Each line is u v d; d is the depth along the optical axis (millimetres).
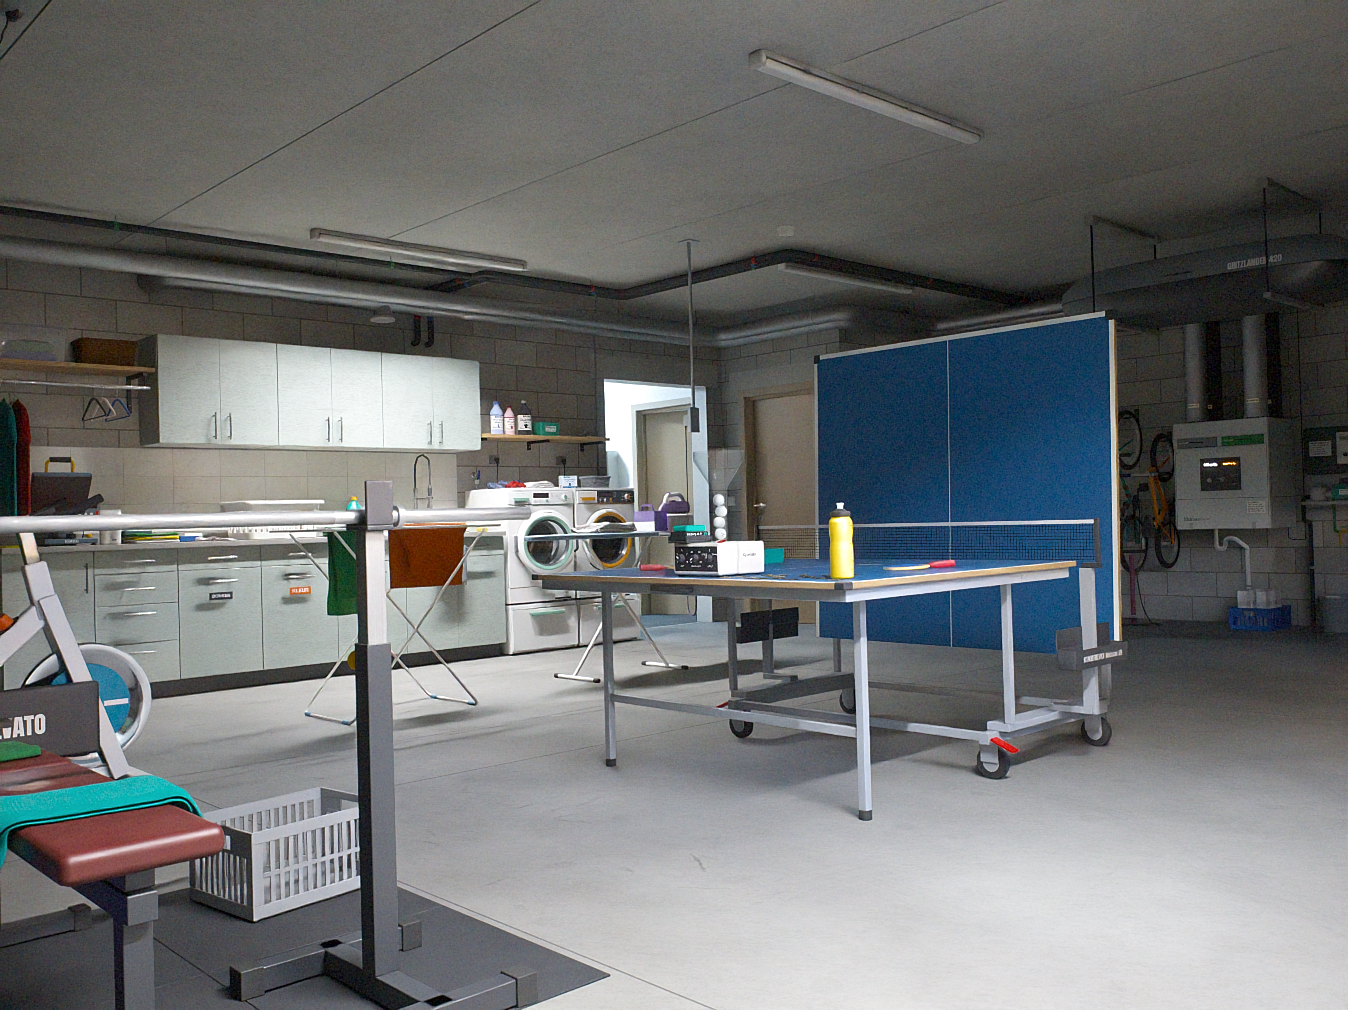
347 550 5734
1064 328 4747
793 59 4521
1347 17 4277
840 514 3599
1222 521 8844
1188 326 9085
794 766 4467
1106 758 4452
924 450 5229
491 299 8491
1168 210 7020
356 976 2401
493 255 7699
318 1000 2371
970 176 6184
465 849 3458
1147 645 7977
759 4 4029
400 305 8229
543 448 9412
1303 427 8931
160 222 6644
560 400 9544
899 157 5816
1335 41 4499
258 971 2399
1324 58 4669
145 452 7302
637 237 7318
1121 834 3420
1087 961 2474
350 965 2420
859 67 4625
